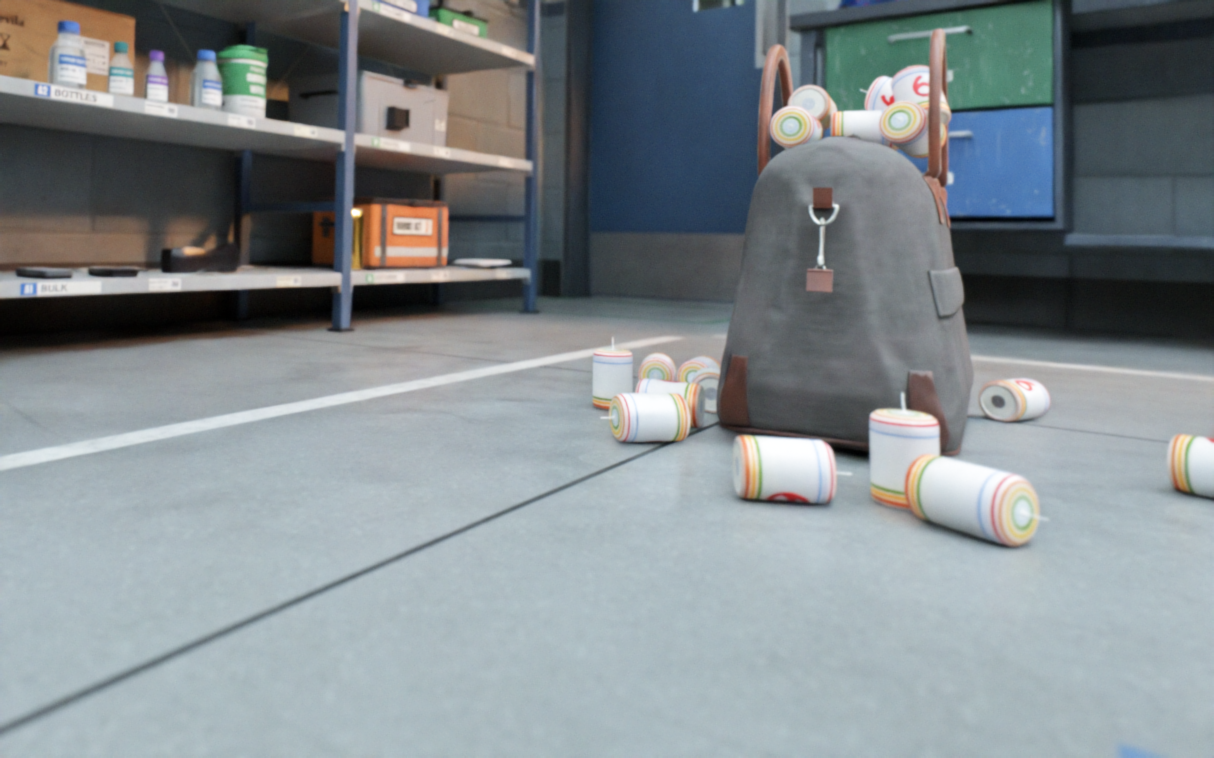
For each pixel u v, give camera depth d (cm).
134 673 45.9
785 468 77.6
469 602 55.5
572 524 71.3
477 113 339.1
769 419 99.1
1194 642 54.2
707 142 351.7
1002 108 244.5
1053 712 45.1
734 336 103.1
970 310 283.8
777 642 51.2
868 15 251.2
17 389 128.1
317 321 241.7
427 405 121.3
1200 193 254.2
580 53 376.8
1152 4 219.1
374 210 235.4
